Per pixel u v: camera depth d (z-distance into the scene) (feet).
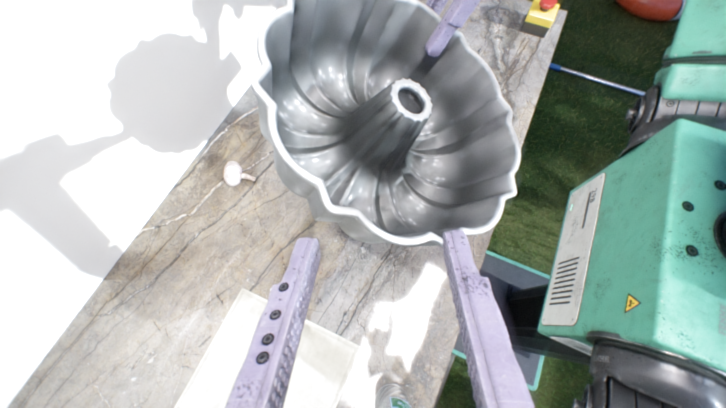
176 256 2.140
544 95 5.635
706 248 0.925
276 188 2.307
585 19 6.299
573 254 1.417
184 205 2.279
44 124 1.466
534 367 3.345
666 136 1.123
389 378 1.828
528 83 2.593
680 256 0.919
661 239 0.957
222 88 2.402
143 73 1.799
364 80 1.198
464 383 4.005
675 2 5.783
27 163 1.465
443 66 1.163
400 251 2.105
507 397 0.310
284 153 0.653
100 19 1.506
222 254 2.135
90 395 1.843
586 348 1.294
